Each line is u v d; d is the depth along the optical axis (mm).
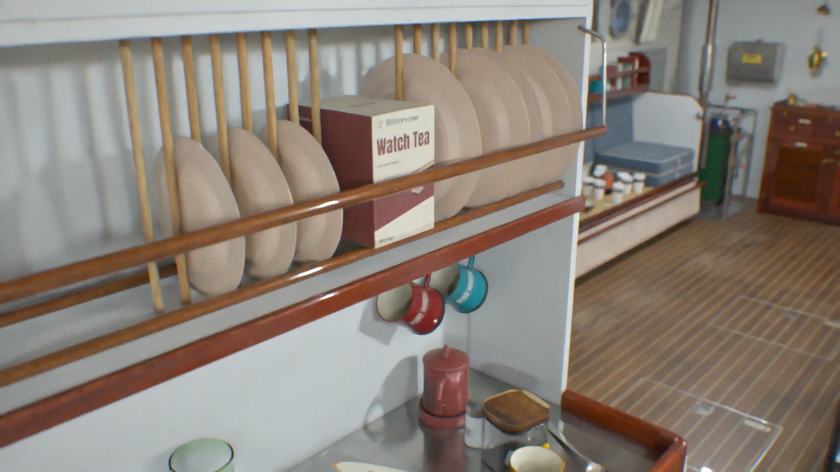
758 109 5837
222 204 730
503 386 1423
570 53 1154
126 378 648
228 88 936
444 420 1275
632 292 4117
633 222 4553
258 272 852
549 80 1100
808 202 5336
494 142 1042
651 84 5885
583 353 3417
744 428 2798
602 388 3108
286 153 844
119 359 678
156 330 701
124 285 803
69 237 822
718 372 3225
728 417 2875
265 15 687
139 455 956
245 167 790
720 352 3408
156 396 956
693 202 5264
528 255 1316
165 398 967
